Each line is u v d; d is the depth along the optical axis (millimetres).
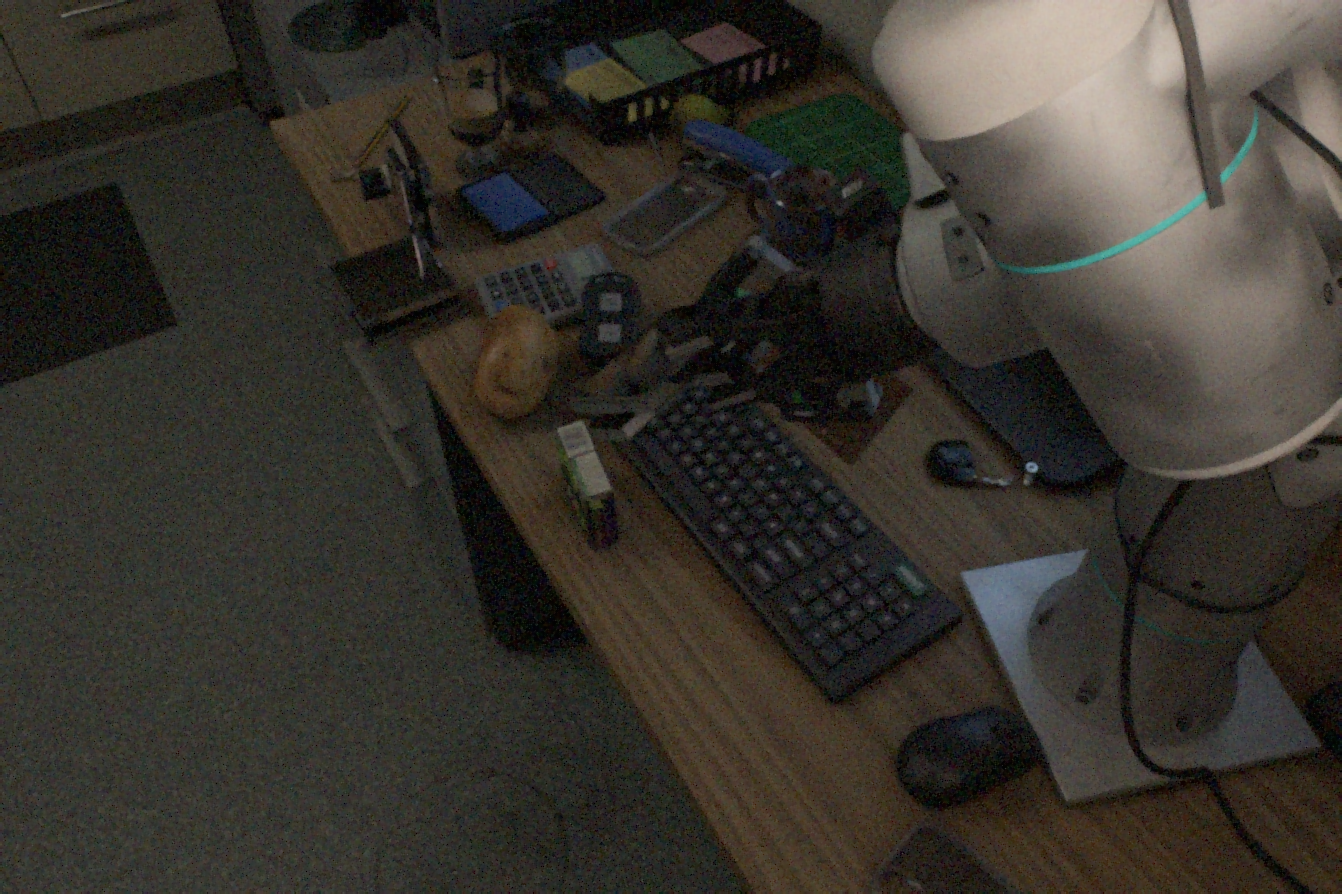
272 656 1735
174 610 1793
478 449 1038
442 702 1679
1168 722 810
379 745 1632
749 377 680
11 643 1754
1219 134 349
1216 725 825
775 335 621
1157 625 746
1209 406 395
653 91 1352
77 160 2651
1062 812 798
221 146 2690
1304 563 690
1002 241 386
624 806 1567
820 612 890
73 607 1799
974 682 870
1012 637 883
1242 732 827
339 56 1585
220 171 2619
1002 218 375
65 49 2420
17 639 1759
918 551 955
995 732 804
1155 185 349
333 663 1725
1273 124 422
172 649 1744
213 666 1723
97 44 2447
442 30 1515
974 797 806
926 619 890
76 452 2025
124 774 1605
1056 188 354
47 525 1912
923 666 879
